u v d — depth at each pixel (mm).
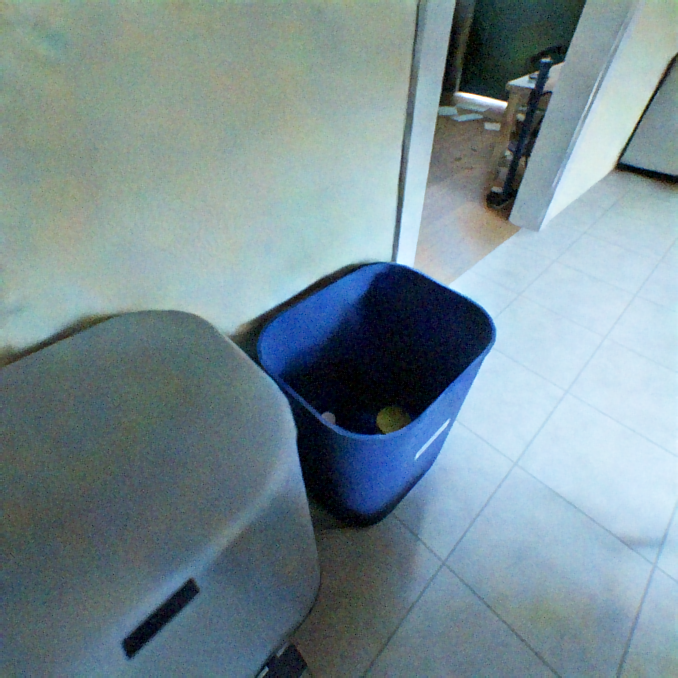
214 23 393
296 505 393
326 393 924
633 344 1208
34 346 431
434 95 678
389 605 724
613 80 1379
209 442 320
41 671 224
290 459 325
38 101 331
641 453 946
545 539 807
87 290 440
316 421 540
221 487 296
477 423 1005
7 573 252
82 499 283
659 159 2011
